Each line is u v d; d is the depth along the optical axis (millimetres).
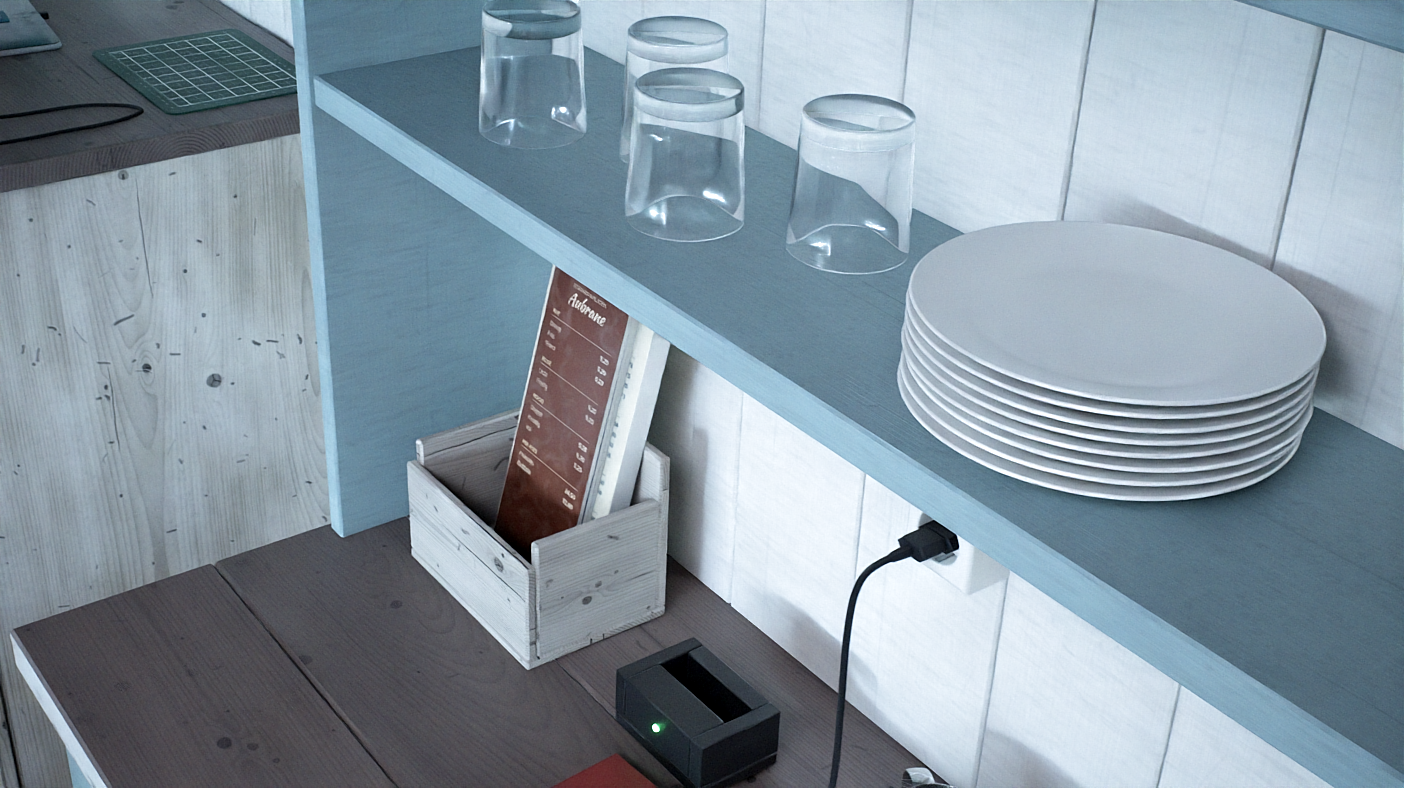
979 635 1234
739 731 1275
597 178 1194
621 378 1403
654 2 1354
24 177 1666
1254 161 935
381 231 1461
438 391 1569
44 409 1797
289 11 1976
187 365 1876
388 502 1588
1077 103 1029
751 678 1417
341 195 1423
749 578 1465
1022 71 1056
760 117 1282
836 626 1378
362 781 1294
